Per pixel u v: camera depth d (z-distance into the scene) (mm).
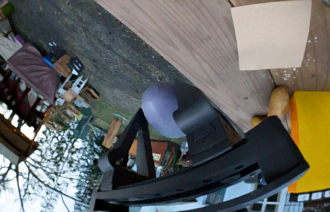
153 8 206
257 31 165
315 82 163
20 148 1852
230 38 196
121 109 3374
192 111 63
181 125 64
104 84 2516
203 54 244
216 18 181
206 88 317
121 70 1891
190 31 217
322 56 124
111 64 1863
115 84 2325
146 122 148
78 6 1204
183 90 99
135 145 5750
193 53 251
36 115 2296
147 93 128
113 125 4176
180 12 196
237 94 291
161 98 121
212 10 174
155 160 4223
